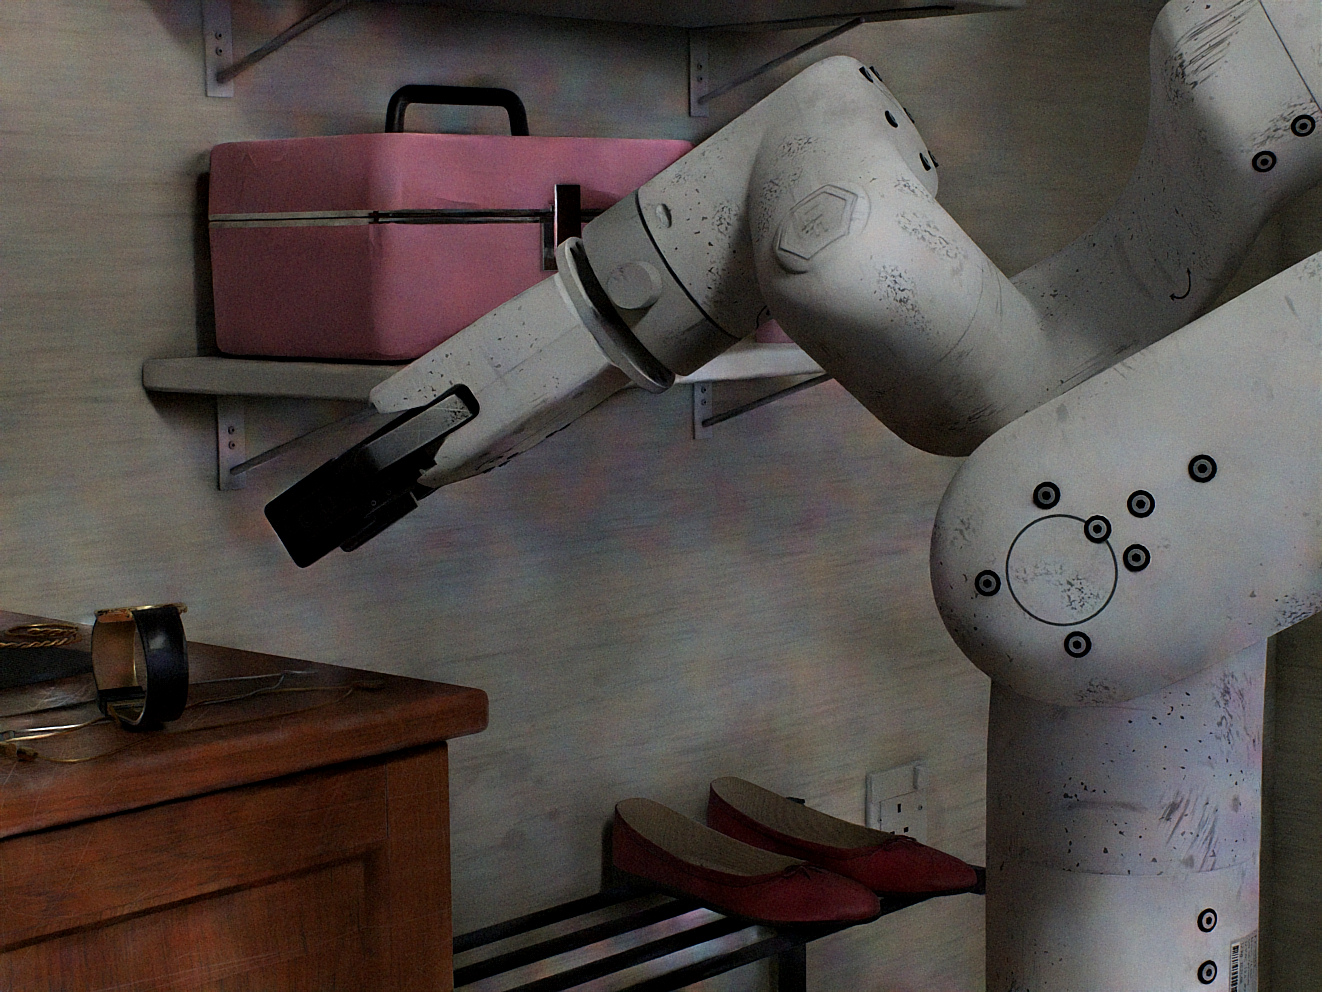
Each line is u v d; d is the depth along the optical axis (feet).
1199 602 2.378
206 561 5.313
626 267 3.128
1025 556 2.419
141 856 3.389
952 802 7.489
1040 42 7.593
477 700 3.806
